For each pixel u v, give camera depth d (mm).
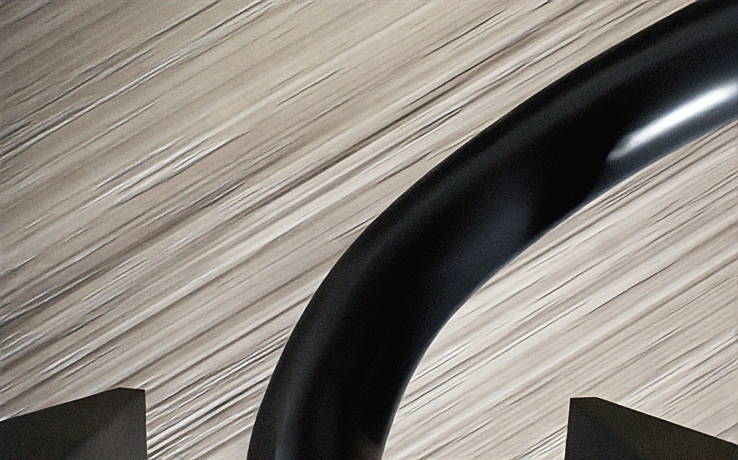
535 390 240
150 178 232
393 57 235
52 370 232
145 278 233
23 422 89
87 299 232
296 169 234
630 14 238
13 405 232
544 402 240
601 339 240
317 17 234
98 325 233
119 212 232
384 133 235
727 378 243
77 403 94
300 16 233
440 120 236
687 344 242
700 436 89
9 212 231
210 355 235
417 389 238
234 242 234
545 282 239
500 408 239
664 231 240
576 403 98
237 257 234
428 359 238
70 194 231
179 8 231
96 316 233
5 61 229
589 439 95
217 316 234
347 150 235
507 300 239
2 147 230
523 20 237
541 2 237
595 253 239
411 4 235
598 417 94
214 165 233
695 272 241
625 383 241
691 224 241
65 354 232
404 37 235
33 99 230
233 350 235
